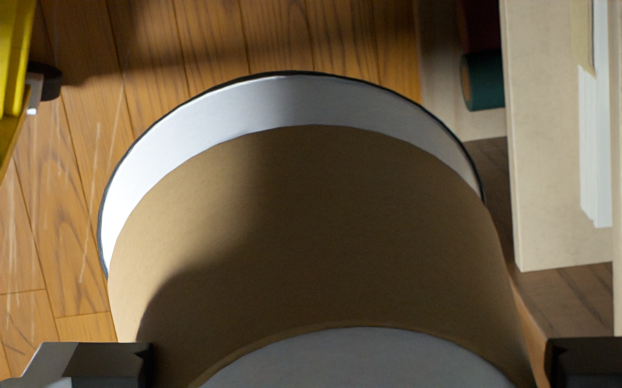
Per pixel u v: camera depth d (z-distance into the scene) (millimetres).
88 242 1373
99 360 179
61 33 1268
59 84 1245
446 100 1184
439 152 223
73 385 174
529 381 176
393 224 188
